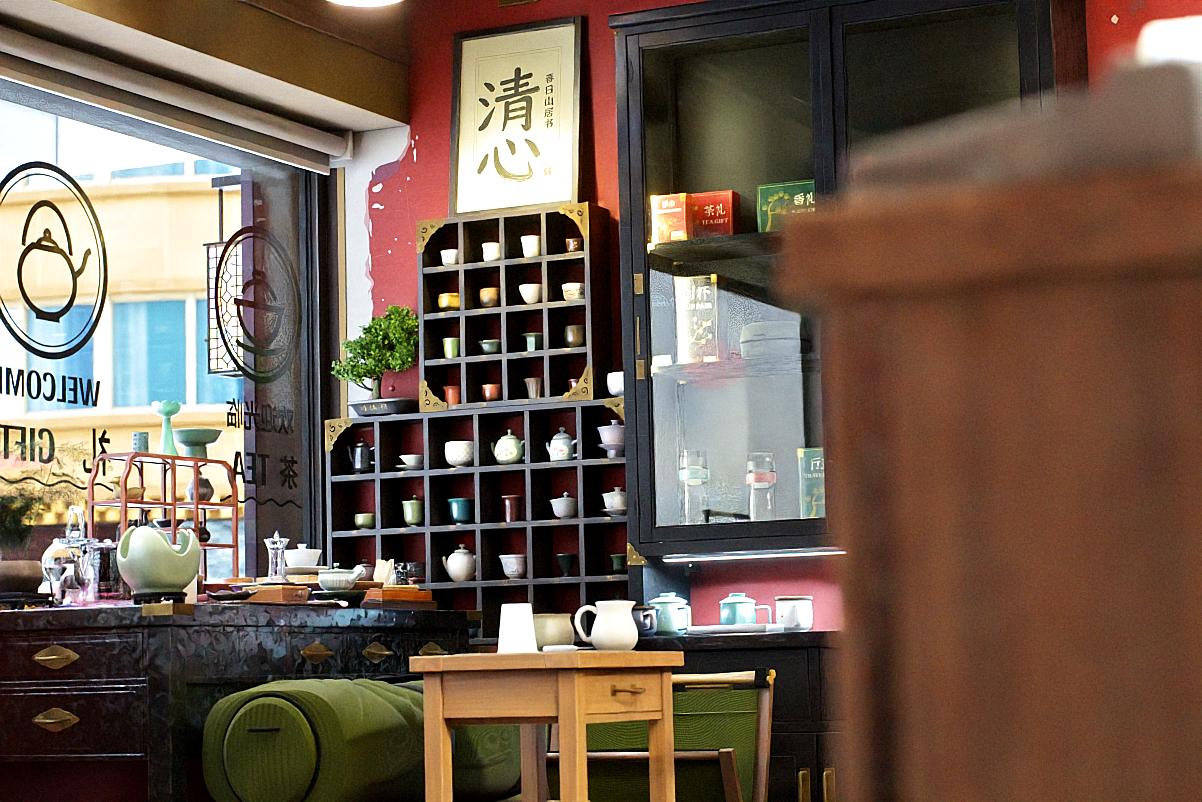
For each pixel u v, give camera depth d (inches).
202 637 210.21
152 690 206.31
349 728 200.62
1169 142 44.42
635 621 243.41
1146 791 43.47
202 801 248.96
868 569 45.93
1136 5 243.66
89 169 377.47
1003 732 44.62
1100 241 44.19
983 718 44.80
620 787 227.66
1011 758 44.52
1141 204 43.93
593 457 262.11
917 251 45.60
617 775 227.44
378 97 271.94
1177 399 43.79
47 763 228.60
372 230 278.10
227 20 247.62
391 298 276.38
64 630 210.71
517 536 267.48
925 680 45.30
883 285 45.84
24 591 217.20
